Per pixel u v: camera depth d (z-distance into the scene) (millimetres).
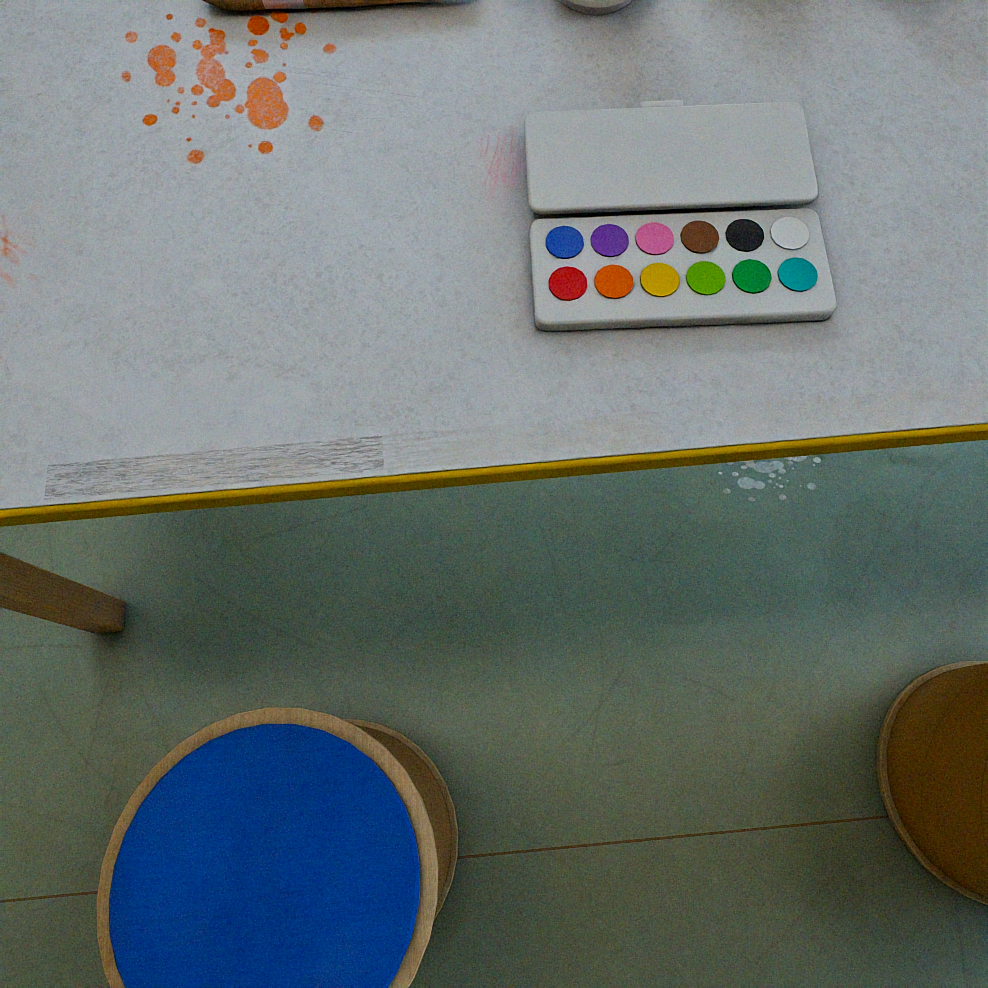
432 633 991
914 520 1031
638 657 978
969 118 546
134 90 565
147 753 949
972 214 520
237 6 579
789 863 899
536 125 525
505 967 869
